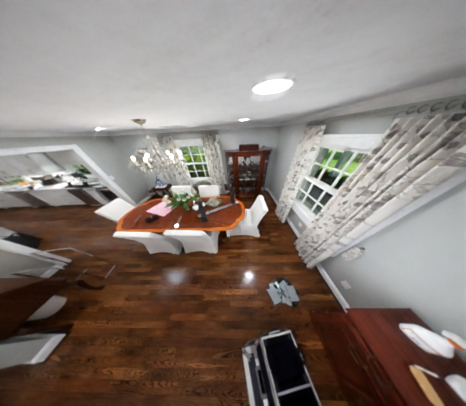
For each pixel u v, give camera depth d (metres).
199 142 2.625
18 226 2.697
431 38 0.254
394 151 0.661
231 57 0.280
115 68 0.296
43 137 1.658
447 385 0.478
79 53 0.240
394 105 0.720
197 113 0.938
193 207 1.944
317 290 1.339
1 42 0.205
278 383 0.835
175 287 1.438
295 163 1.679
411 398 0.459
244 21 0.192
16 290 0.924
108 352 1.021
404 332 0.601
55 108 0.597
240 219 1.664
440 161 0.525
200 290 1.397
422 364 0.522
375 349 0.564
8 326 0.882
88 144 2.171
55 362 0.988
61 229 2.525
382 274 0.847
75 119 0.901
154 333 1.107
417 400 0.455
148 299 1.344
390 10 0.187
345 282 1.149
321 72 0.378
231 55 0.272
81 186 2.931
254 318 1.162
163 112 0.832
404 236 0.721
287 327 1.098
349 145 1.005
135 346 1.043
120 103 0.577
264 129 2.449
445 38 0.257
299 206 1.935
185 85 0.417
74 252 1.975
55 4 0.154
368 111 0.862
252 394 0.651
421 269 0.662
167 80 0.373
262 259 1.699
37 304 1.013
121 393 0.852
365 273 0.963
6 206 3.403
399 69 0.388
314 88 0.522
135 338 1.085
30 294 0.983
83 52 0.238
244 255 1.769
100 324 1.180
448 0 0.177
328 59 0.310
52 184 3.116
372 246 0.898
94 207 3.304
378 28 0.220
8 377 0.935
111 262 1.676
